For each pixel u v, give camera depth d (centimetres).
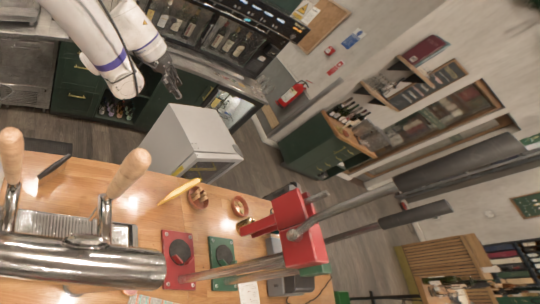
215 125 120.1
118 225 82.5
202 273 61.0
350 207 19.1
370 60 86.7
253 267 41.5
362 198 17.2
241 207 86.8
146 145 159.6
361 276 159.3
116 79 51.6
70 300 73.2
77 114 212.6
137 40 51.7
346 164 169.8
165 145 136.5
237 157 111.2
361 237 182.7
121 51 44.5
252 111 146.5
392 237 183.5
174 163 130.0
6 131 24.8
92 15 35.5
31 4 135.5
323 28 119.1
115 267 30.5
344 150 148.2
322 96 139.0
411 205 199.7
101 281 31.1
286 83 182.4
